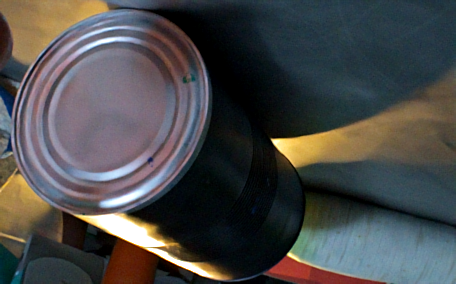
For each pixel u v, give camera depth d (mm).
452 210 598
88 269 205
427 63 334
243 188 398
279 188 453
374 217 637
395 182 558
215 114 346
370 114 423
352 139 480
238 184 389
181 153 333
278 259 506
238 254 453
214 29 363
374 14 302
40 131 360
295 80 402
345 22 317
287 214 478
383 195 609
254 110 475
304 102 434
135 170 338
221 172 366
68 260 204
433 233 639
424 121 410
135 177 336
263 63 390
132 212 337
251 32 355
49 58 370
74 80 362
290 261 1056
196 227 385
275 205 451
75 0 372
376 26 312
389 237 632
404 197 597
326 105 429
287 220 481
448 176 504
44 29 427
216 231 404
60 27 417
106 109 352
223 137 357
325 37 337
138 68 354
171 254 426
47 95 365
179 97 342
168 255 431
